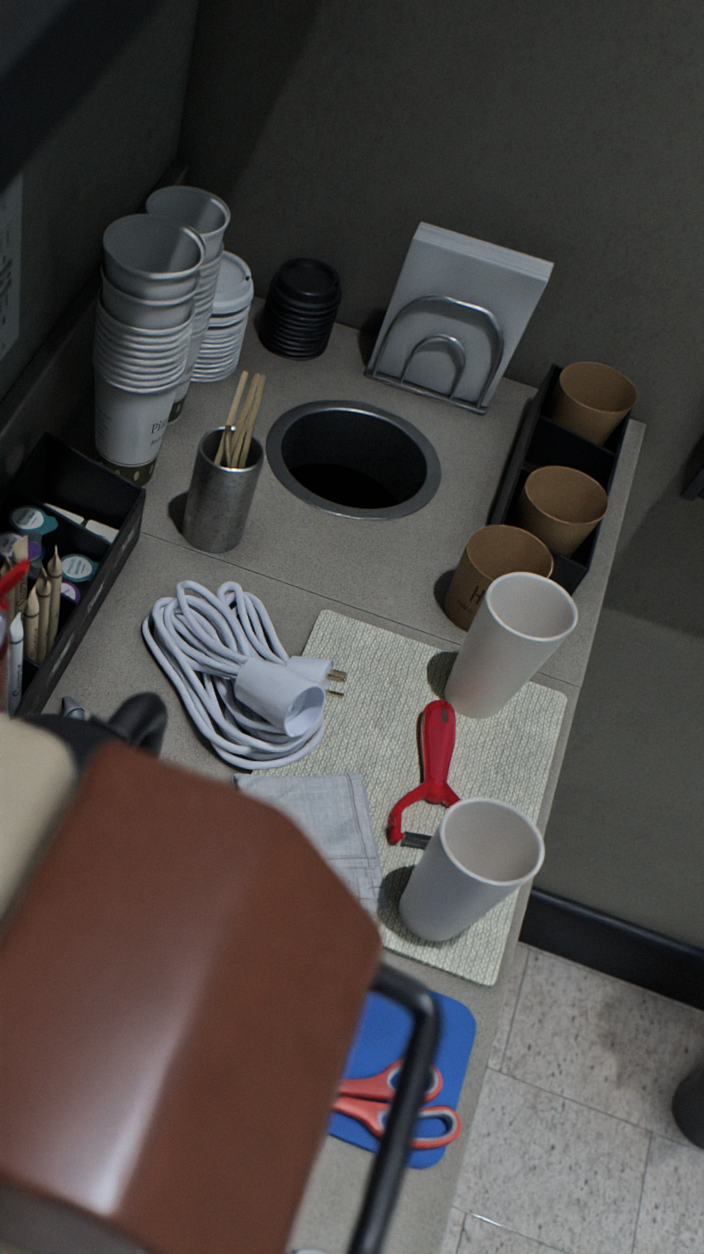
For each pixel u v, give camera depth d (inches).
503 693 32.27
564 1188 65.98
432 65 34.79
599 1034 71.02
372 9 34.16
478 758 33.07
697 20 31.48
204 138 39.20
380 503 47.89
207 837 12.24
